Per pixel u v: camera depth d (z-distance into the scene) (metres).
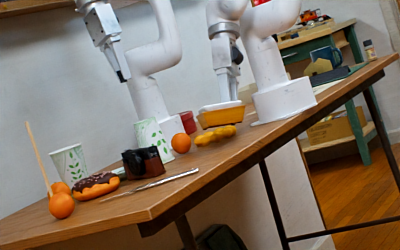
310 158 6.087
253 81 3.499
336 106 2.582
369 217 4.136
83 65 2.539
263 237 3.241
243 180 3.217
